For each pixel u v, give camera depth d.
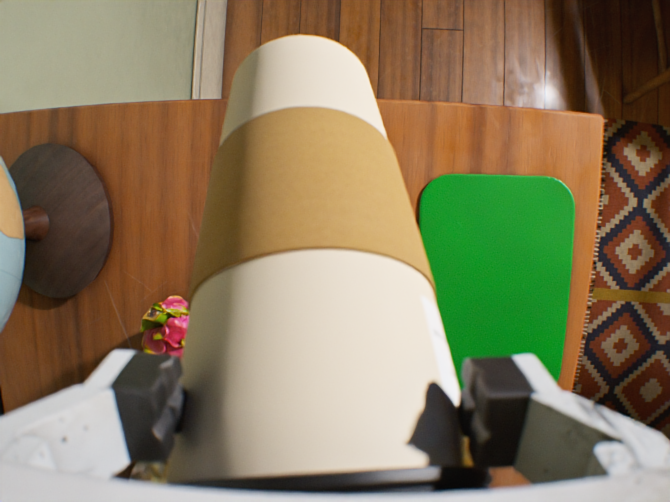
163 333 0.375
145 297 0.483
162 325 0.381
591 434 0.067
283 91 0.146
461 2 1.105
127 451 0.085
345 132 0.134
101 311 0.497
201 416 0.093
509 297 0.410
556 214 0.393
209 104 0.442
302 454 0.080
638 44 1.026
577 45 1.062
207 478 0.083
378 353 0.094
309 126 0.133
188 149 0.452
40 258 0.474
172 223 0.466
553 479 0.075
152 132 0.458
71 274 0.477
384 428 0.084
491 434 0.082
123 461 0.084
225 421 0.088
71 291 0.487
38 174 0.465
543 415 0.076
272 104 0.143
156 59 0.936
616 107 1.063
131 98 0.865
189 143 0.451
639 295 1.107
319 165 0.123
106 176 0.474
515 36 1.091
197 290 0.120
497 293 0.412
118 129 0.465
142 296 0.484
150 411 0.082
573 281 0.399
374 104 0.165
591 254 0.393
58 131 0.480
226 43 1.236
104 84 0.775
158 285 0.478
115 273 0.487
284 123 0.134
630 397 1.142
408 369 0.095
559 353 0.407
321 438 0.081
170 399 0.094
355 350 0.093
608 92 1.062
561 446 0.073
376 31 1.158
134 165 0.466
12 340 0.533
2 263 0.290
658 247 1.081
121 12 0.788
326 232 0.109
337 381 0.088
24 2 0.552
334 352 0.092
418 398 0.092
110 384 0.082
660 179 1.058
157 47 0.933
